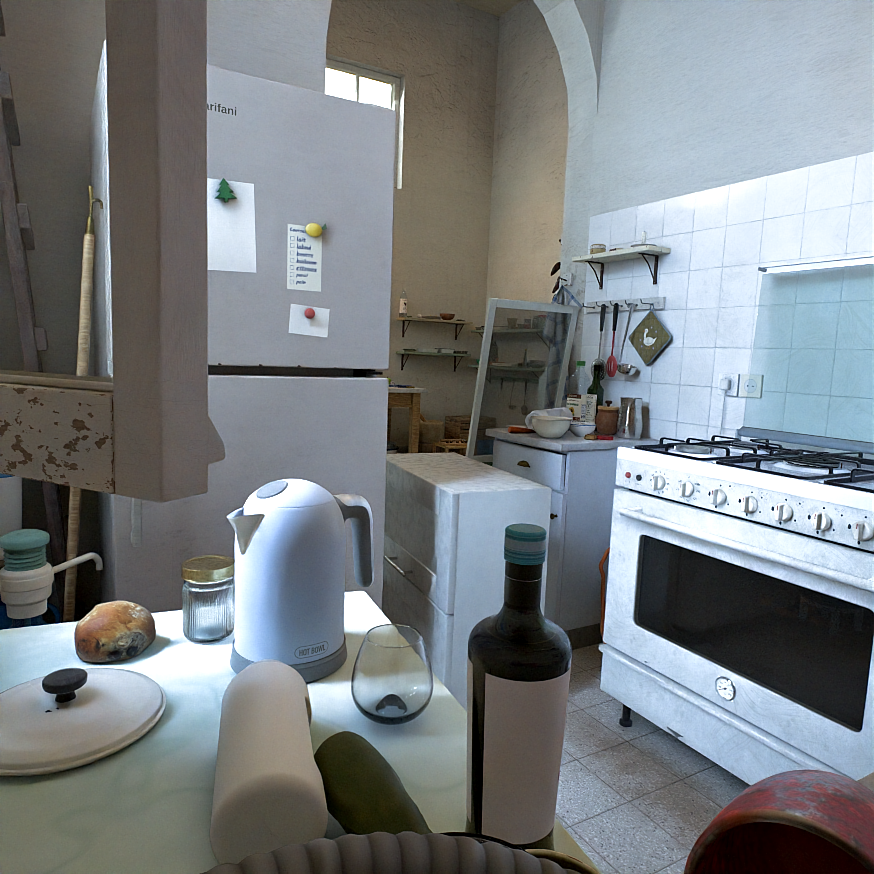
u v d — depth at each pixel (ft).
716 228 8.290
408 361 21.896
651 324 9.116
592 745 6.632
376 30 19.961
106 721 2.244
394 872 0.519
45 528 7.058
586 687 7.804
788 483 5.131
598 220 10.069
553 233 19.924
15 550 4.471
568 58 10.245
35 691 2.396
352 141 5.603
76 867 1.715
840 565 4.796
